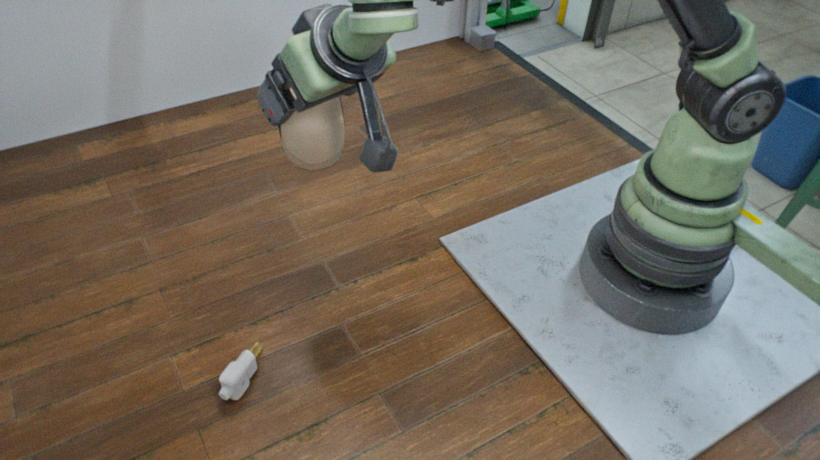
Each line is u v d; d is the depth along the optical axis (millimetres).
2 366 700
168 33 1013
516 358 728
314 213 901
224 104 1104
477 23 1288
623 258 734
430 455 638
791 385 700
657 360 720
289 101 581
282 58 556
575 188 945
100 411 663
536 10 3044
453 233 865
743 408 677
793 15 3216
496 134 1061
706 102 601
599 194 936
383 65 559
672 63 2802
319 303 780
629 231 711
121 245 843
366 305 779
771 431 669
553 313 766
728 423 663
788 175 2127
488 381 704
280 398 681
